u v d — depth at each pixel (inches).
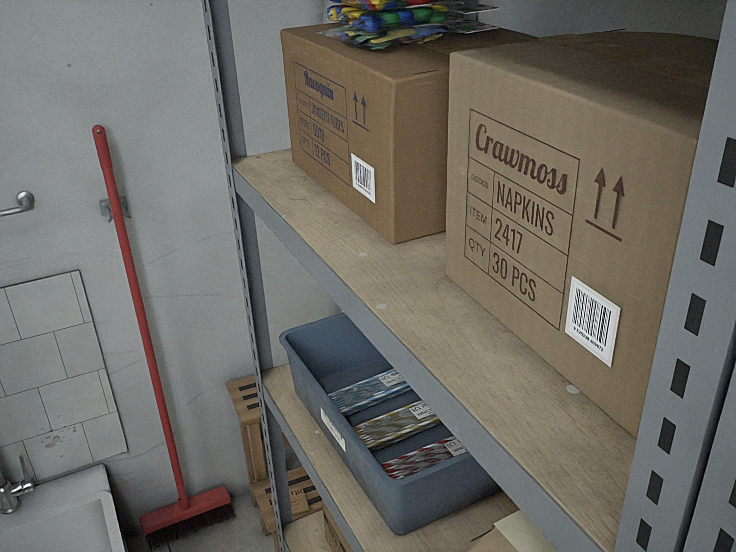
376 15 32.11
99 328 72.22
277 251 77.85
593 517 18.74
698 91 20.10
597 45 25.72
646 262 19.01
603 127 19.36
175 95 65.58
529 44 26.35
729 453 13.15
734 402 12.75
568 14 38.76
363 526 39.48
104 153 61.95
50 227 65.62
